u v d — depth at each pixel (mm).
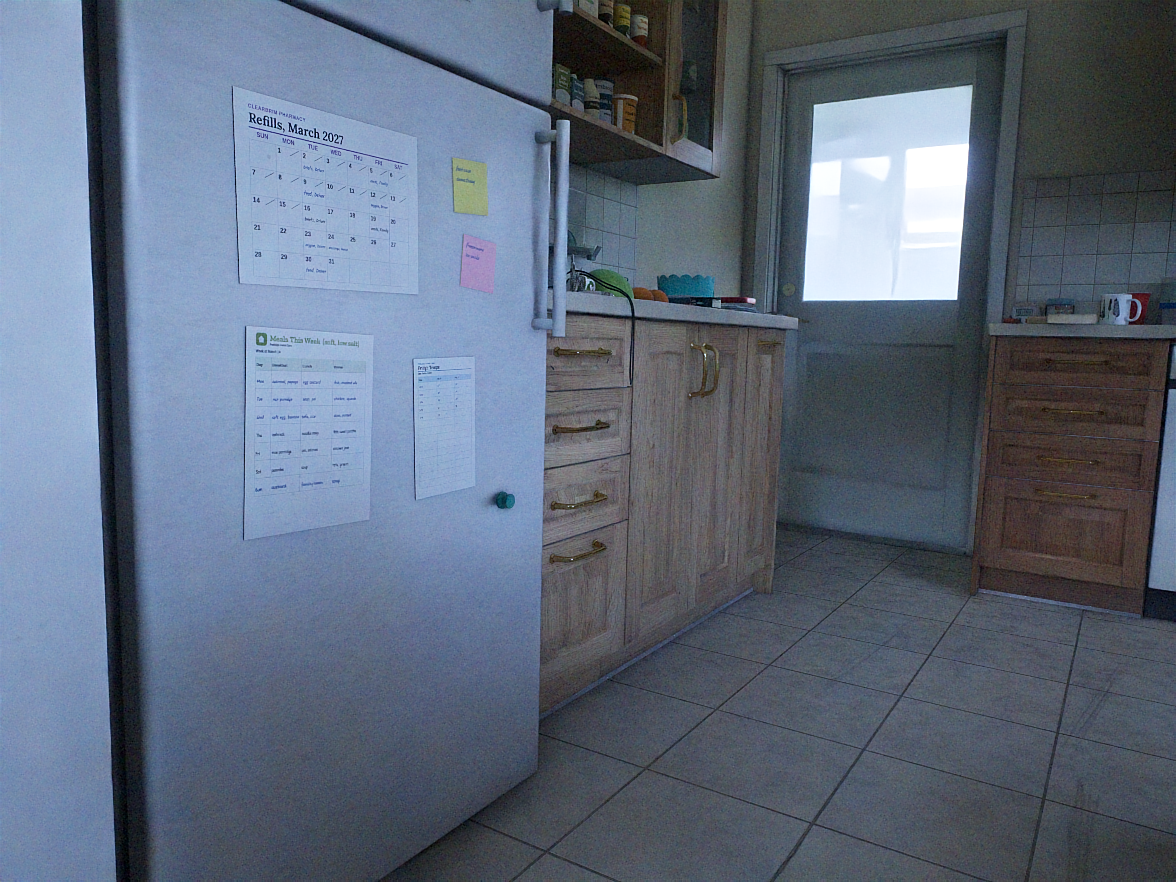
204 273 911
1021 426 2761
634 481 1982
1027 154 3209
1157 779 1661
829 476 3821
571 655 1814
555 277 1371
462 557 1310
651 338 1994
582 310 1677
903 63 3509
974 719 1910
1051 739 1821
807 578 3043
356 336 1093
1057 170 3161
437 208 1201
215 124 908
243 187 940
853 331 3707
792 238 3818
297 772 1074
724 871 1332
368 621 1156
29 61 688
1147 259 3028
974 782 1630
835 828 1460
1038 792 1599
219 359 935
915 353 3580
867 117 3618
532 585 1474
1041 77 3164
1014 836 1451
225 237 929
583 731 1798
